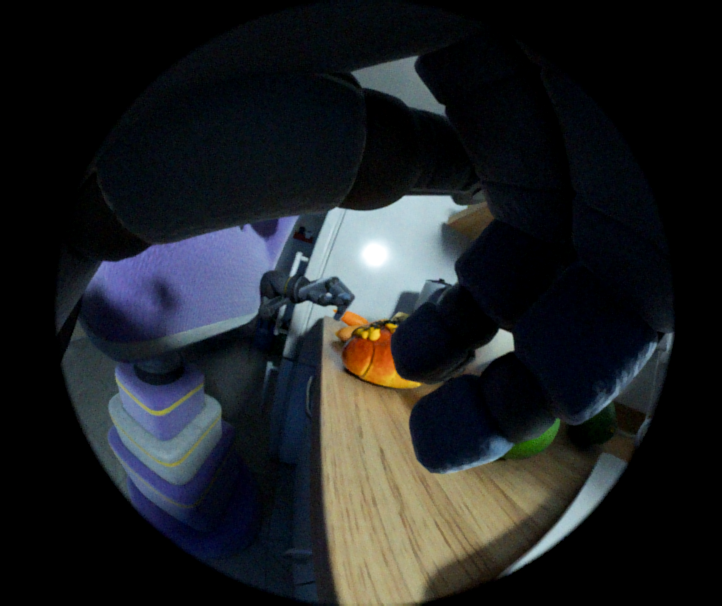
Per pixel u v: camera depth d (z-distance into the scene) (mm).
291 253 2254
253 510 278
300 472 403
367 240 658
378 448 91
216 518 158
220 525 152
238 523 195
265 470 576
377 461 79
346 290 327
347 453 81
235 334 1397
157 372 195
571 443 80
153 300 103
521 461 75
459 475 70
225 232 199
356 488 57
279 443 653
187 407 243
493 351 202
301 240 2253
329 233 626
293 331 627
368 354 182
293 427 651
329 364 210
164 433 160
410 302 715
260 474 540
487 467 75
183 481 140
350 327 334
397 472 72
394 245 682
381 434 106
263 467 589
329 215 620
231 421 786
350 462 74
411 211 687
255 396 1138
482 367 206
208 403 335
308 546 110
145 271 87
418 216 695
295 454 662
